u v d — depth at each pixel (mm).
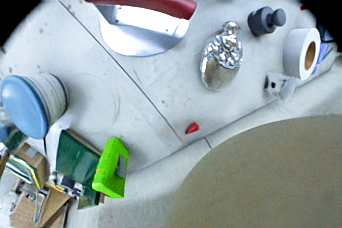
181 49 107
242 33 69
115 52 92
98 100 146
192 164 245
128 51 95
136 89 152
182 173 245
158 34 82
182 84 158
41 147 164
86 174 265
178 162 271
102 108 161
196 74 144
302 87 115
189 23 69
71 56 65
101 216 312
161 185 257
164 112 198
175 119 214
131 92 154
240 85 158
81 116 157
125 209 270
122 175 180
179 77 147
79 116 155
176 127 230
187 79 151
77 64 81
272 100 181
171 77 146
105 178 145
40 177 208
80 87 114
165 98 176
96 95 138
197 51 110
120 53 96
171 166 276
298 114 116
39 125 68
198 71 140
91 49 73
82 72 95
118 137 222
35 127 66
